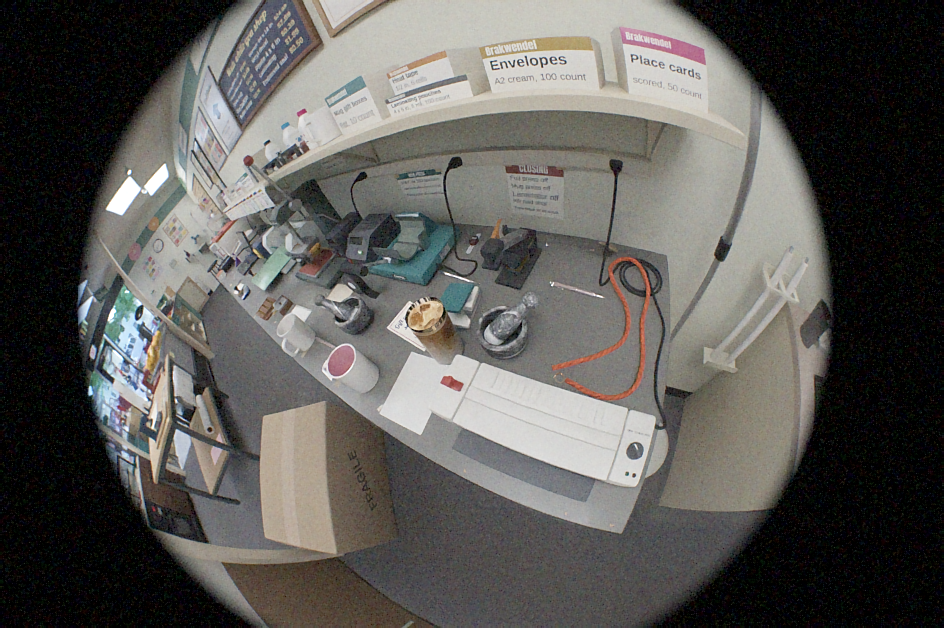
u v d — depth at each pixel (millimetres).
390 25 318
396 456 1274
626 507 264
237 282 1296
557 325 507
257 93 562
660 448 852
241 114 690
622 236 562
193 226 3453
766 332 376
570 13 191
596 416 316
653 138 323
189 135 1033
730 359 495
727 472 351
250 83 511
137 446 884
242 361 2248
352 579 752
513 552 810
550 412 345
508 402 374
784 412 187
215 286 4301
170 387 1051
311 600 423
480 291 595
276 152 701
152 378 1143
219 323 3108
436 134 577
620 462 263
